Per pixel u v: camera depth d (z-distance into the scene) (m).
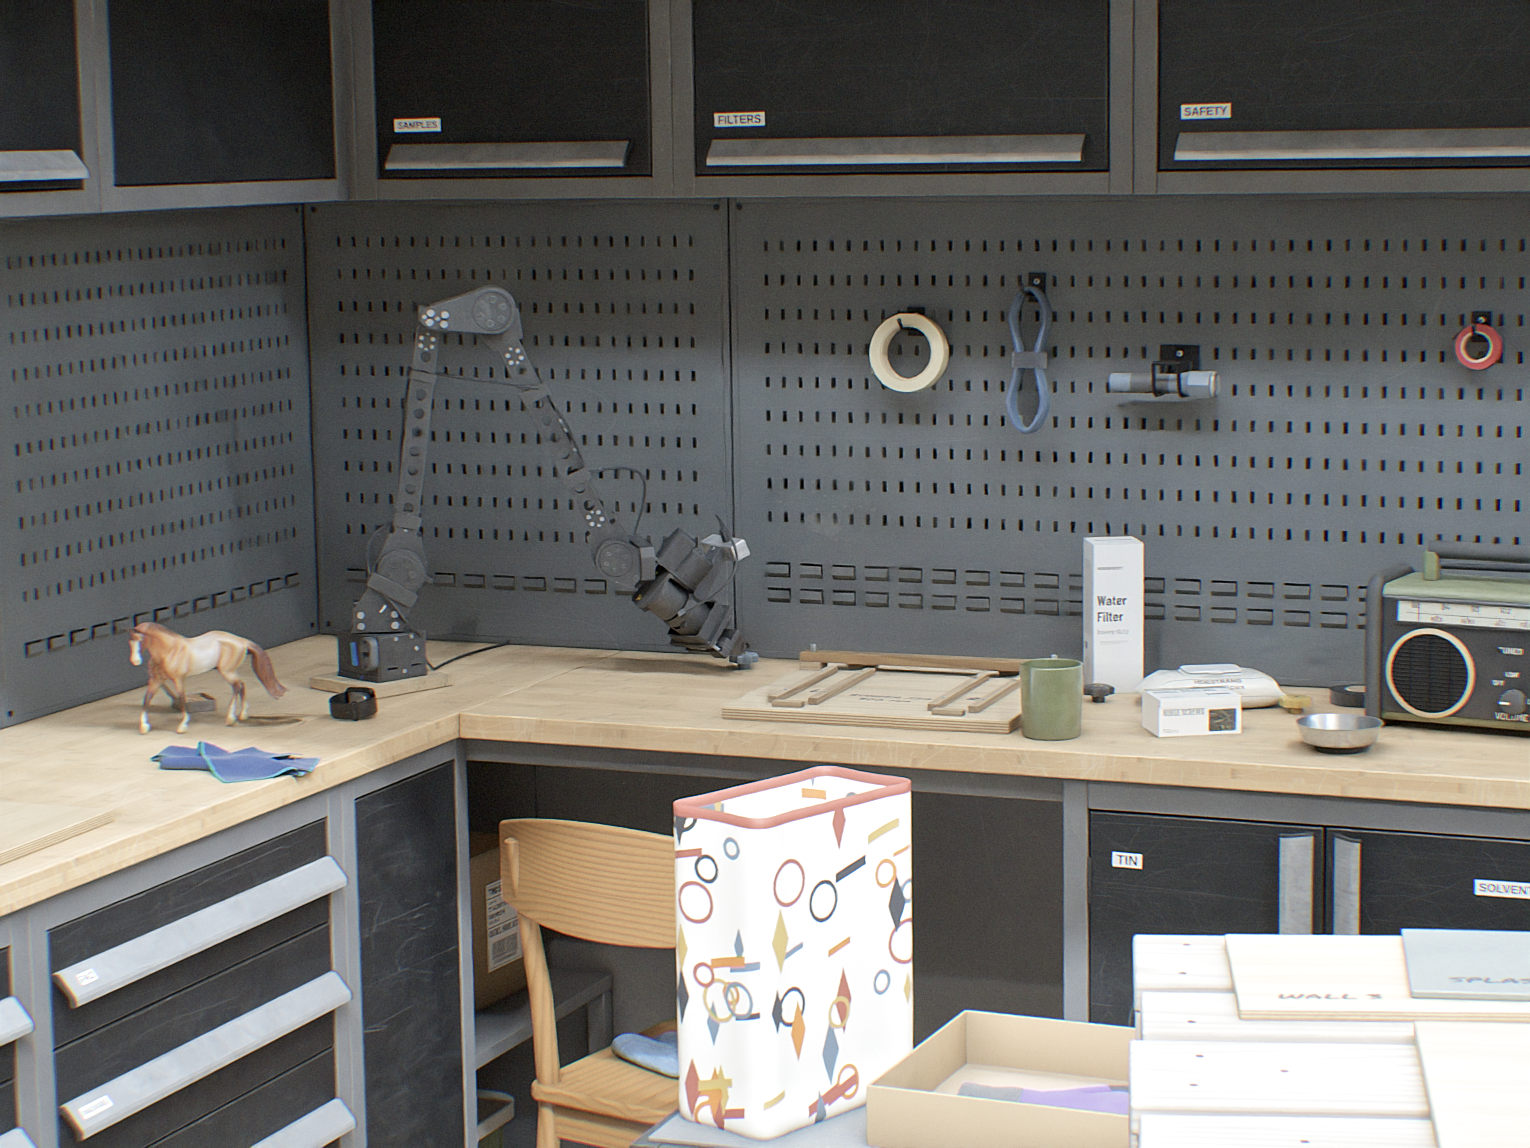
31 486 4.324
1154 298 4.320
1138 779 3.867
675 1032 4.414
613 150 4.372
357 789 4.003
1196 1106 1.956
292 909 3.865
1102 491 4.388
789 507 4.574
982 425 4.442
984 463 4.449
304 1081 3.910
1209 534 4.337
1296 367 4.258
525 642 4.773
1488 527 4.188
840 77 4.247
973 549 4.473
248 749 3.963
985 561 4.469
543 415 4.384
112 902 3.497
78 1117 3.422
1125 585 4.270
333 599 4.894
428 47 4.480
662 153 4.362
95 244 4.307
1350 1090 1.979
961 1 4.167
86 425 4.304
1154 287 4.318
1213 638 4.355
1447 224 4.153
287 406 4.797
